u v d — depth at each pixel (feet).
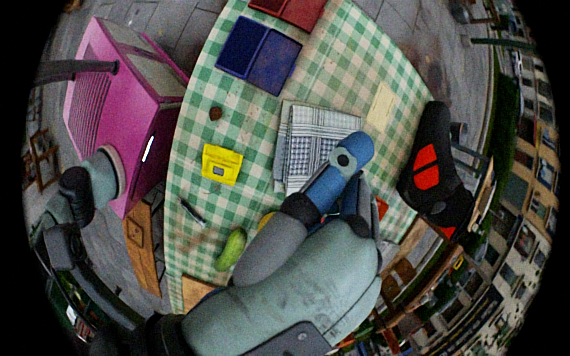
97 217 2.973
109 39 0.589
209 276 1.355
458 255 2.739
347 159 0.233
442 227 0.765
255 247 0.173
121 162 1.079
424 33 2.864
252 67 0.844
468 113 4.220
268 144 1.026
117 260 3.773
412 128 1.167
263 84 0.894
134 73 0.915
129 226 1.905
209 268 1.314
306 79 0.926
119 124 0.974
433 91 3.571
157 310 5.335
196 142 0.937
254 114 0.950
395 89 1.026
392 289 4.521
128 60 0.867
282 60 0.861
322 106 0.998
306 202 0.204
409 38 2.923
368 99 1.025
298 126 0.949
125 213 1.317
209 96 0.862
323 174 0.226
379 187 1.300
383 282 5.050
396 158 1.234
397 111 1.090
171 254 1.201
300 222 0.189
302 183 1.071
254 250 0.171
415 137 1.204
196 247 1.208
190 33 2.286
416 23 2.743
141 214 1.895
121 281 4.279
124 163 1.113
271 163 1.071
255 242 0.180
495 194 4.414
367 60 0.927
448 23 2.656
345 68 0.932
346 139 0.252
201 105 0.869
